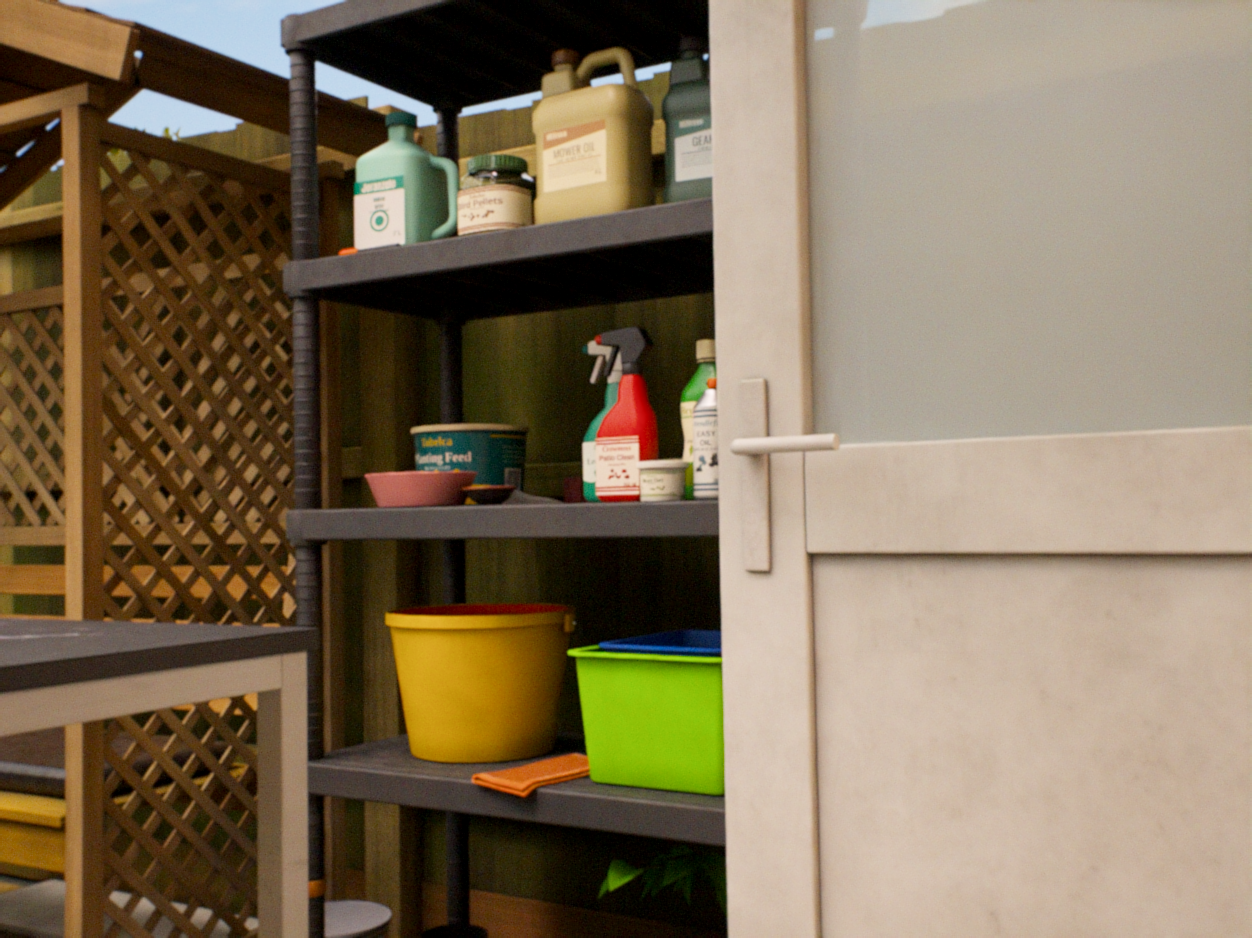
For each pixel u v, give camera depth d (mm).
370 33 2341
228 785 2577
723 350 1547
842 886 1472
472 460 2322
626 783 1979
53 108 2363
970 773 1397
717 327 1552
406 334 2964
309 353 2267
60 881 3563
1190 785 1283
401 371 2945
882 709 1450
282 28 2290
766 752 1508
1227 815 1265
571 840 2754
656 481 1897
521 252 2018
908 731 1434
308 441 2261
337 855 2800
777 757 1501
